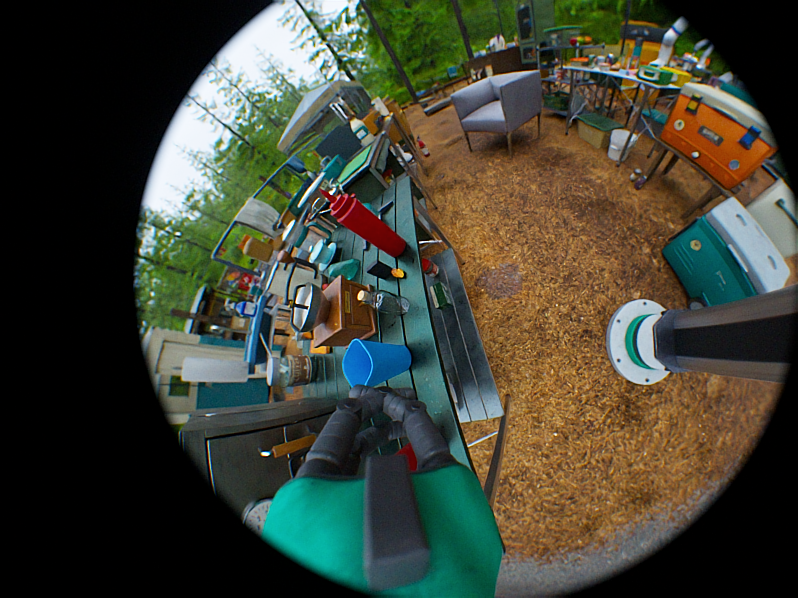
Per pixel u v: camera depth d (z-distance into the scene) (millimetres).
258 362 417
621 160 904
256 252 536
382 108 1196
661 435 336
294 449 92
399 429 99
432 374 226
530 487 466
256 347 400
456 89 4737
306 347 374
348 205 208
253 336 404
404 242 347
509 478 522
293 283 333
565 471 455
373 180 572
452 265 834
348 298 264
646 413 427
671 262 584
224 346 844
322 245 419
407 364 229
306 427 140
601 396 563
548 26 629
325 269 482
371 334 283
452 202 1423
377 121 793
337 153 723
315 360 338
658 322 471
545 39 773
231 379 240
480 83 1077
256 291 656
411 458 124
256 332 424
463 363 631
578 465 448
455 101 1125
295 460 163
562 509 343
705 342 256
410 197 431
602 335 675
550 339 768
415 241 347
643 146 942
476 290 1017
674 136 428
